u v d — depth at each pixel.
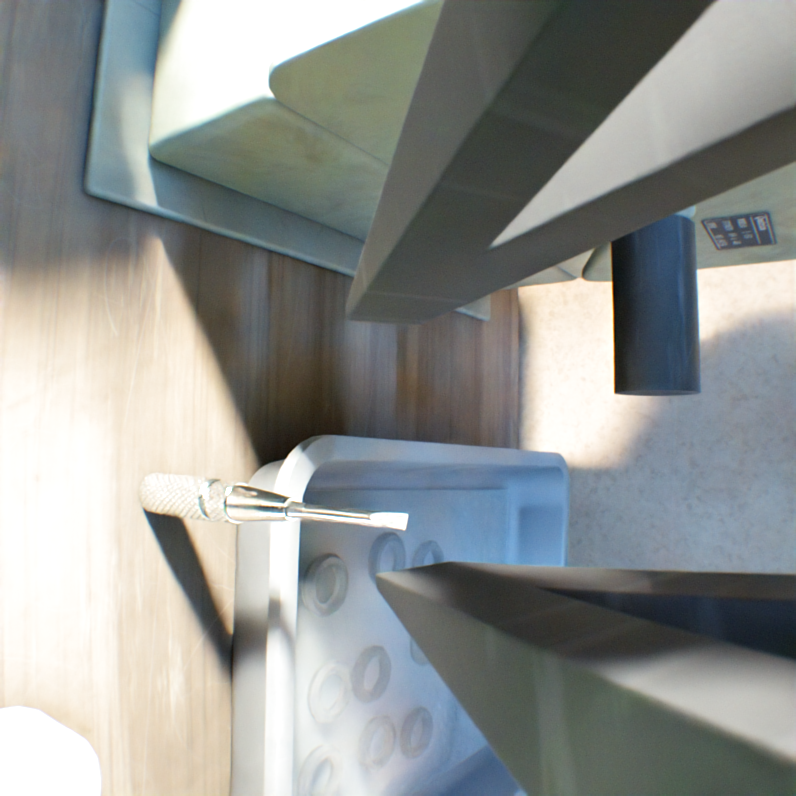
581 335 0.335
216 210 0.172
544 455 0.286
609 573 0.061
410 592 0.060
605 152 0.056
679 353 0.131
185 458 0.167
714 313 0.296
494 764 0.284
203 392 0.173
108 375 0.149
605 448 0.324
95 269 0.147
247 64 0.131
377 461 0.187
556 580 0.060
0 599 0.126
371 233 0.065
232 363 0.181
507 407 0.325
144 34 0.152
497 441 0.315
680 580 0.055
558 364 0.341
